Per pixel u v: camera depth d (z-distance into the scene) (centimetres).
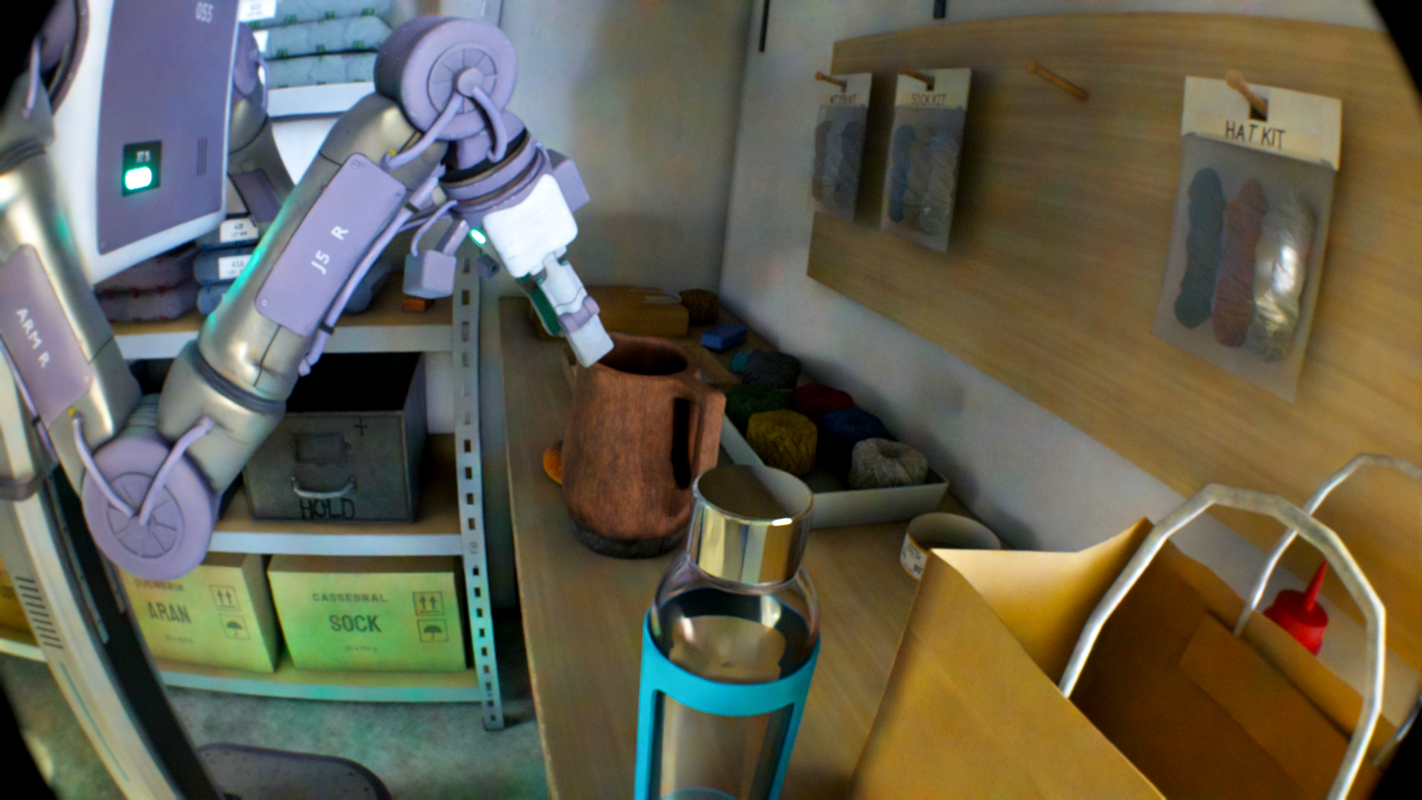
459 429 110.6
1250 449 40.3
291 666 122.4
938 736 21.2
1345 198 30.1
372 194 33.0
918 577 62.7
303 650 121.1
